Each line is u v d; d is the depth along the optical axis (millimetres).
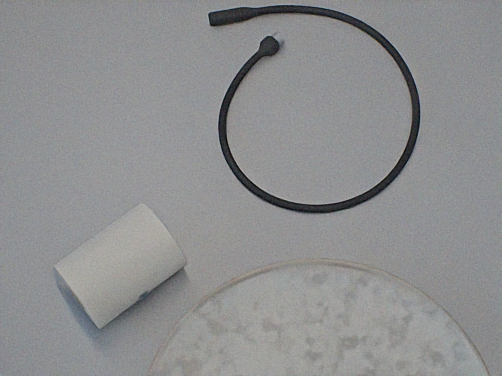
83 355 798
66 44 901
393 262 823
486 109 872
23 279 822
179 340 782
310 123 869
